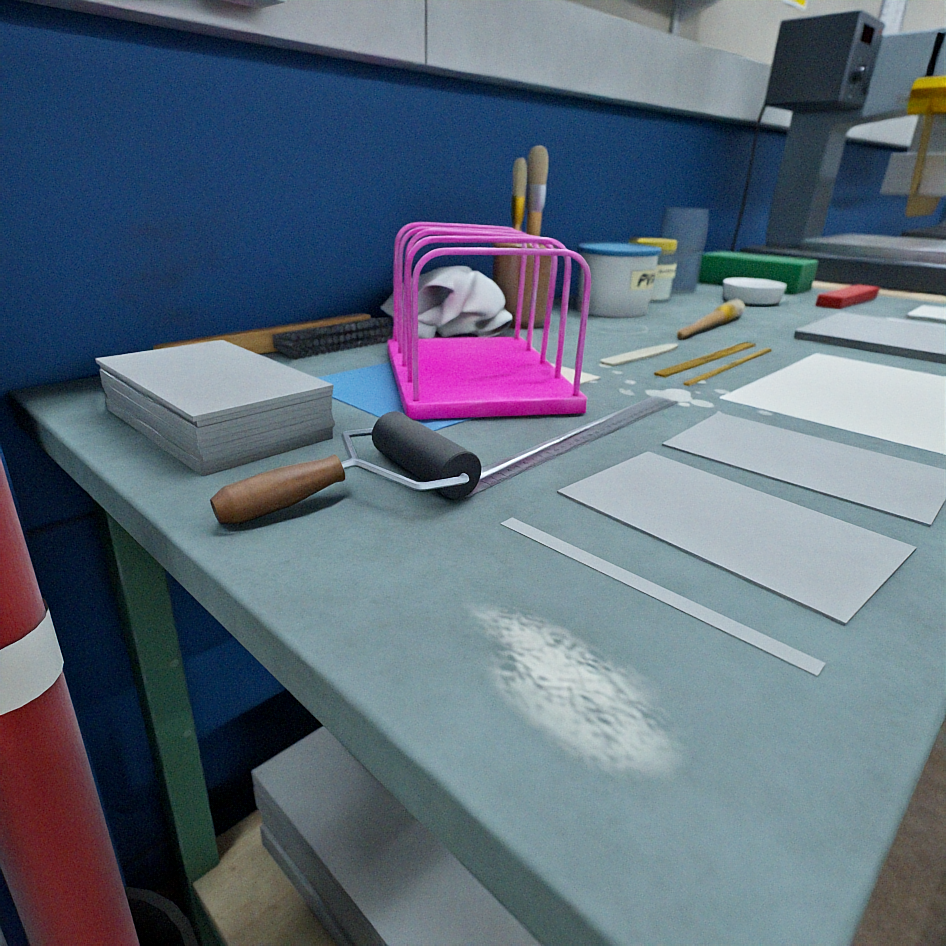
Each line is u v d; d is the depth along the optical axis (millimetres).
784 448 555
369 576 365
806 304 1225
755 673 303
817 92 1381
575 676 297
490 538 407
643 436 577
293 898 886
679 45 1278
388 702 279
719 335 962
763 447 556
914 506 462
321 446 534
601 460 525
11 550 341
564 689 290
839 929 202
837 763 258
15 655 351
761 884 213
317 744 947
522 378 666
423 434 469
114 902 458
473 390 624
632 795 241
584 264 568
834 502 468
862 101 1446
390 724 268
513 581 365
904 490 486
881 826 234
